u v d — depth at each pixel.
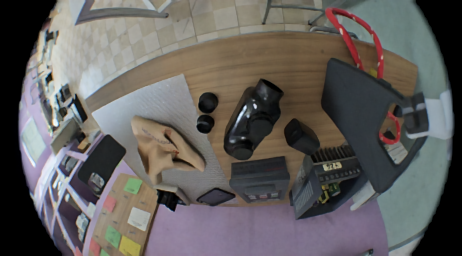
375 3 0.139
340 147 0.237
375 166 0.069
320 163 0.209
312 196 0.196
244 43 0.143
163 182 0.378
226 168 0.292
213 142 0.244
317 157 0.235
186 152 0.228
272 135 0.226
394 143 0.158
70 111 1.267
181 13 0.668
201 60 0.158
